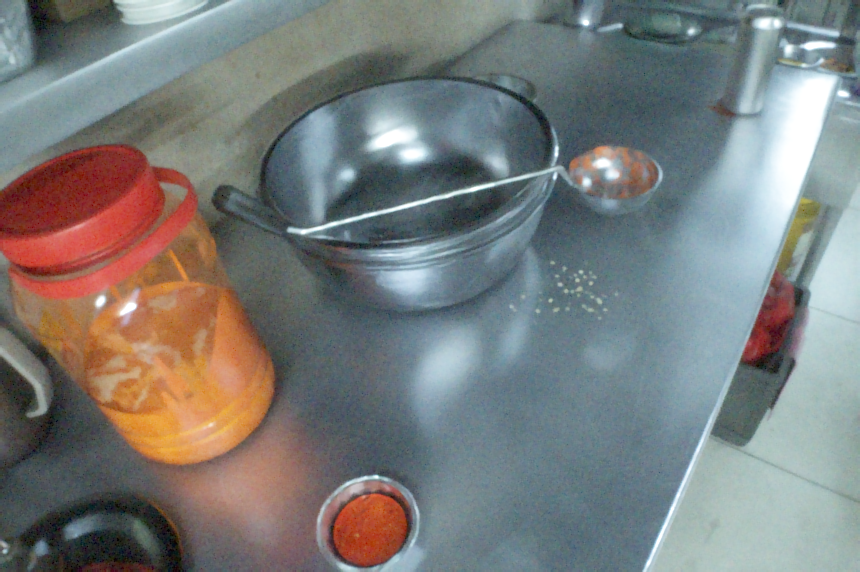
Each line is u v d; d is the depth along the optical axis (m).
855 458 1.366
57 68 0.296
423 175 0.816
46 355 0.683
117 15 0.355
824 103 0.965
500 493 0.516
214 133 0.793
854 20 1.232
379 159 0.817
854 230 1.962
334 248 0.554
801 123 0.923
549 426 0.561
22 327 0.657
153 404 0.494
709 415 0.554
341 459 0.553
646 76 1.081
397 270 0.573
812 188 1.232
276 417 0.594
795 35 1.319
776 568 1.204
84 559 0.493
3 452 0.555
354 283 0.606
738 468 1.381
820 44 1.270
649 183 0.637
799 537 1.246
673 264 0.709
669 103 0.999
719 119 0.949
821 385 1.526
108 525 0.513
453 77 0.761
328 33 0.900
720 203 0.788
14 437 0.557
